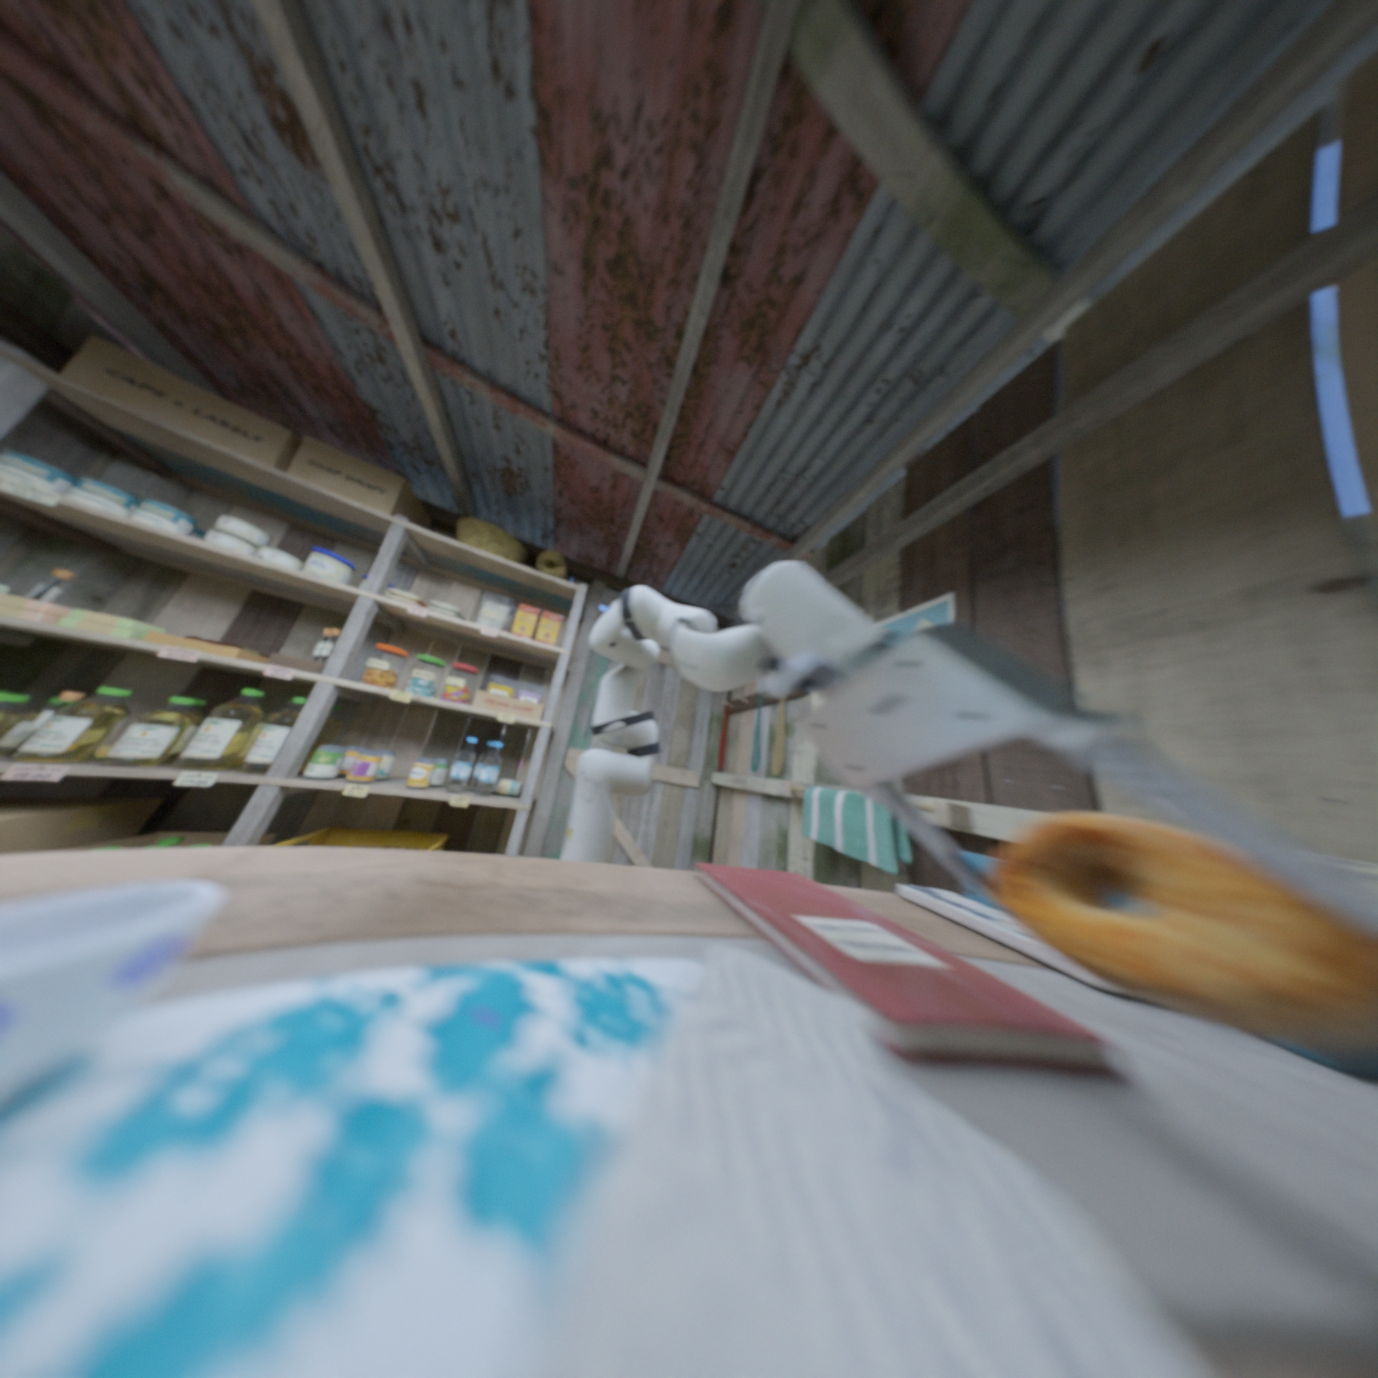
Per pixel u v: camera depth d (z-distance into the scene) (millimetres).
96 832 1031
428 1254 84
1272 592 540
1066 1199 135
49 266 1232
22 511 1064
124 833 1081
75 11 866
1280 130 778
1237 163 798
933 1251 99
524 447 1328
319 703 1064
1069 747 178
